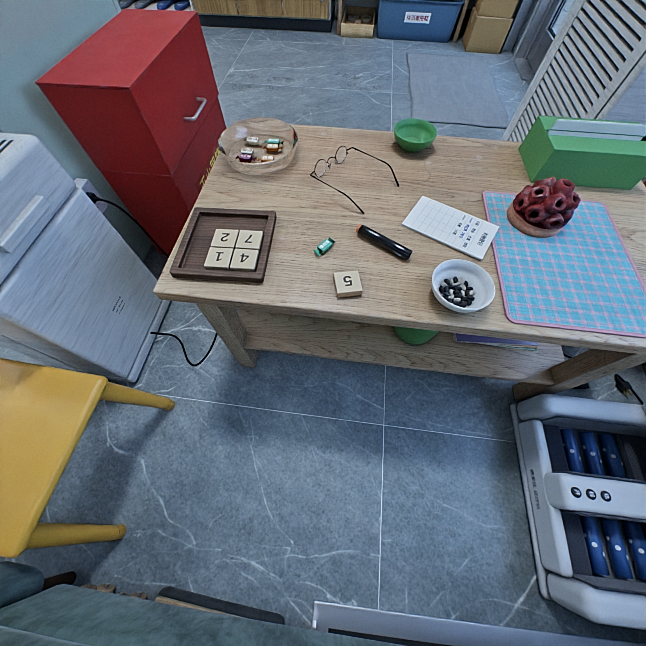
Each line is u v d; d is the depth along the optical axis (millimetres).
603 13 766
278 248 505
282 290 464
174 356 888
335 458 756
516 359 706
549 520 619
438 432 786
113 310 724
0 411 540
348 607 616
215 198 565
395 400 826
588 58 805
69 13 689
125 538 675
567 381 646
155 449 765
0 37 563
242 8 1930
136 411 811
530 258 492
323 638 482
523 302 451
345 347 720
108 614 458
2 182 459
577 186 584
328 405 820
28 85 623
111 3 798
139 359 843
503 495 716
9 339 604
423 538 676
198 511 701
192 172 828
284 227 529
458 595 628
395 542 673
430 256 497
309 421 800
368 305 451
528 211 491
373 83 1680
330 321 754
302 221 536
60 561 654
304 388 843
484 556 660
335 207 553
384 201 561
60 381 567
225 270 466
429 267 486
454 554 662
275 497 715
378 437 780
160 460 753
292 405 820
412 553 663
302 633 488
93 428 790
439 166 612
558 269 481
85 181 753
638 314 441
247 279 464
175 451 763
